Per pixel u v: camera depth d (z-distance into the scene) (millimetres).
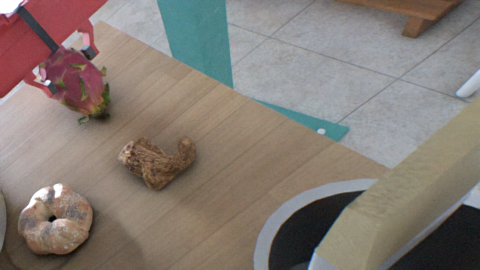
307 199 171
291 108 1204
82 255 357
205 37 772
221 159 334
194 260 299
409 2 1096
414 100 1036
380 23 1209
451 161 79
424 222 104
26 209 394
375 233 83
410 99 1043
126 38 508
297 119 1161
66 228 353
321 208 179
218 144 344
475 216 145
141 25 1869
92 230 367
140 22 1888
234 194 311
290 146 308
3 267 401
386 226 83
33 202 399
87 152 429
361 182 164
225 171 326
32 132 505
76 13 387
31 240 371
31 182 451
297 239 209
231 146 336
